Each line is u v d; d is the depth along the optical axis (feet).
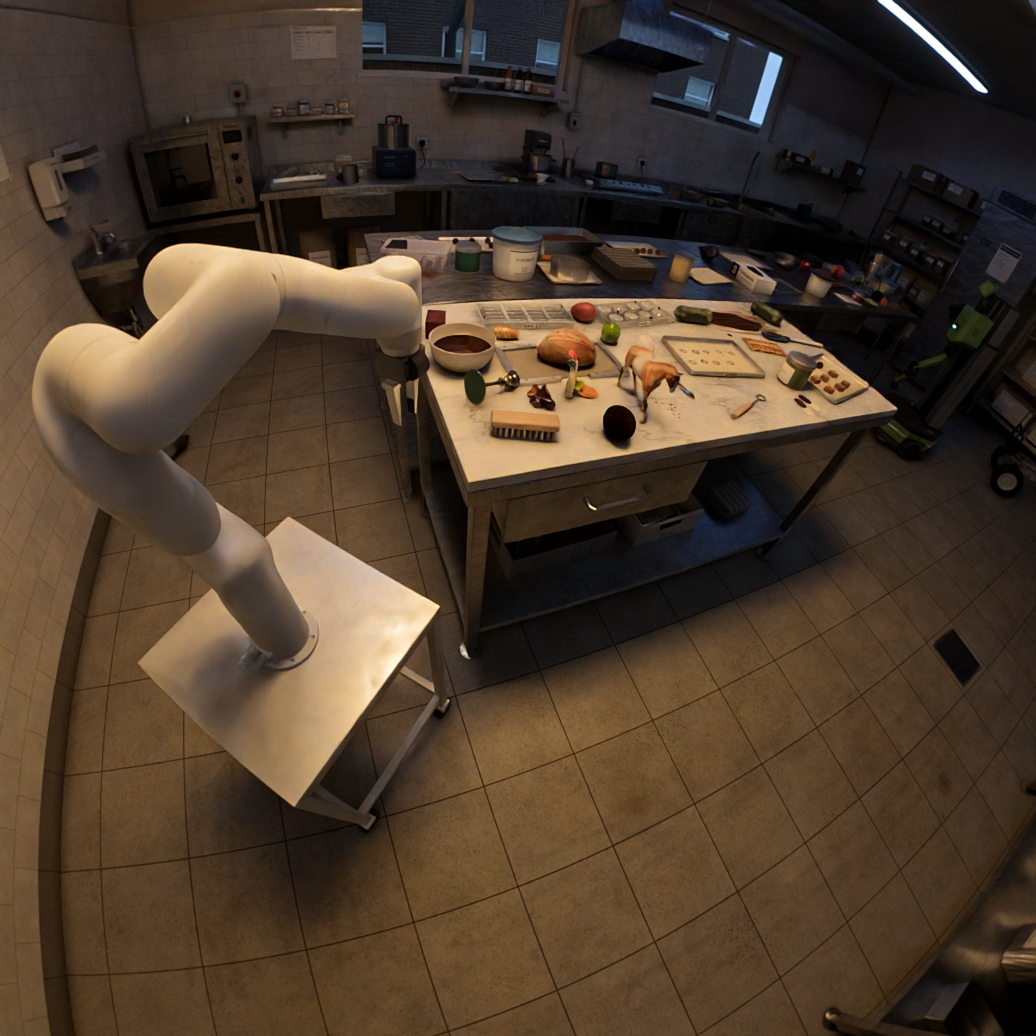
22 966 1.623
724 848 3.685
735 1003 2.674
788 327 5.178
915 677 5.126
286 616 2.114
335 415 7.393
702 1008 2.661
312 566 2.775
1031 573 6.862
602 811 3.896
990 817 3.718
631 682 4.867
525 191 9.114
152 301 1.057
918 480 8.407
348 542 5.700
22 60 2.742
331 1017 2.402
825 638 5.479
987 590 6.398
